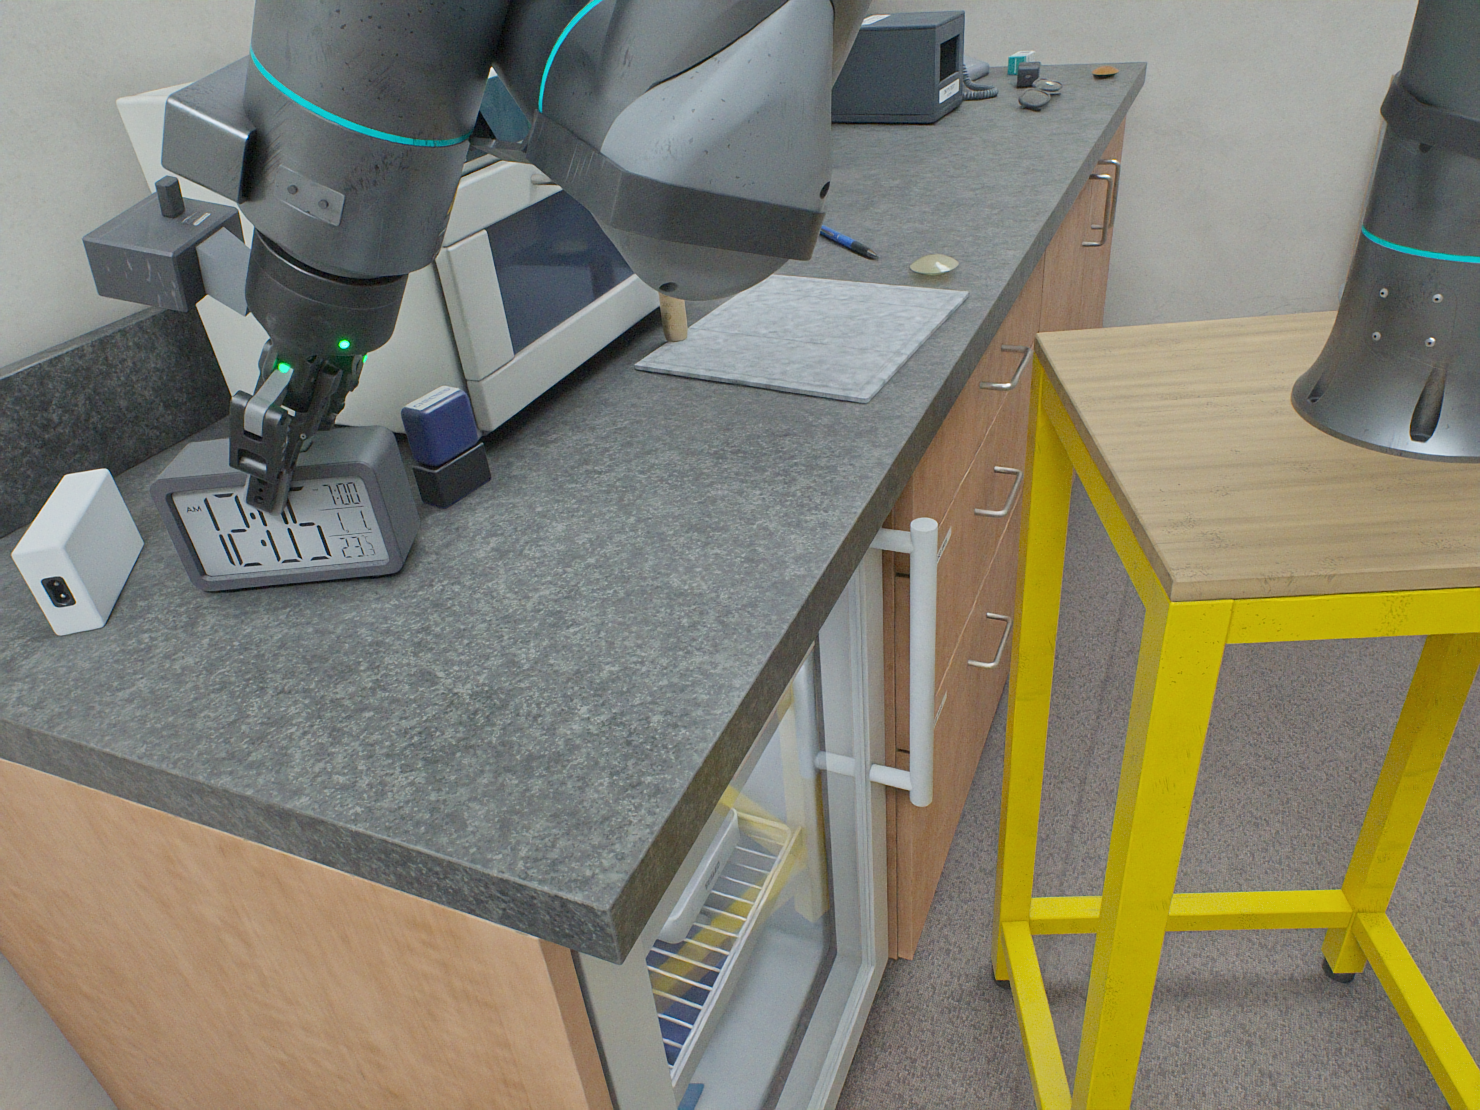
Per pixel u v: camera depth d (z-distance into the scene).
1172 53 2.006
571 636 0.583
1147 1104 1.194
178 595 0.654
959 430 1.034
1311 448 0.680
